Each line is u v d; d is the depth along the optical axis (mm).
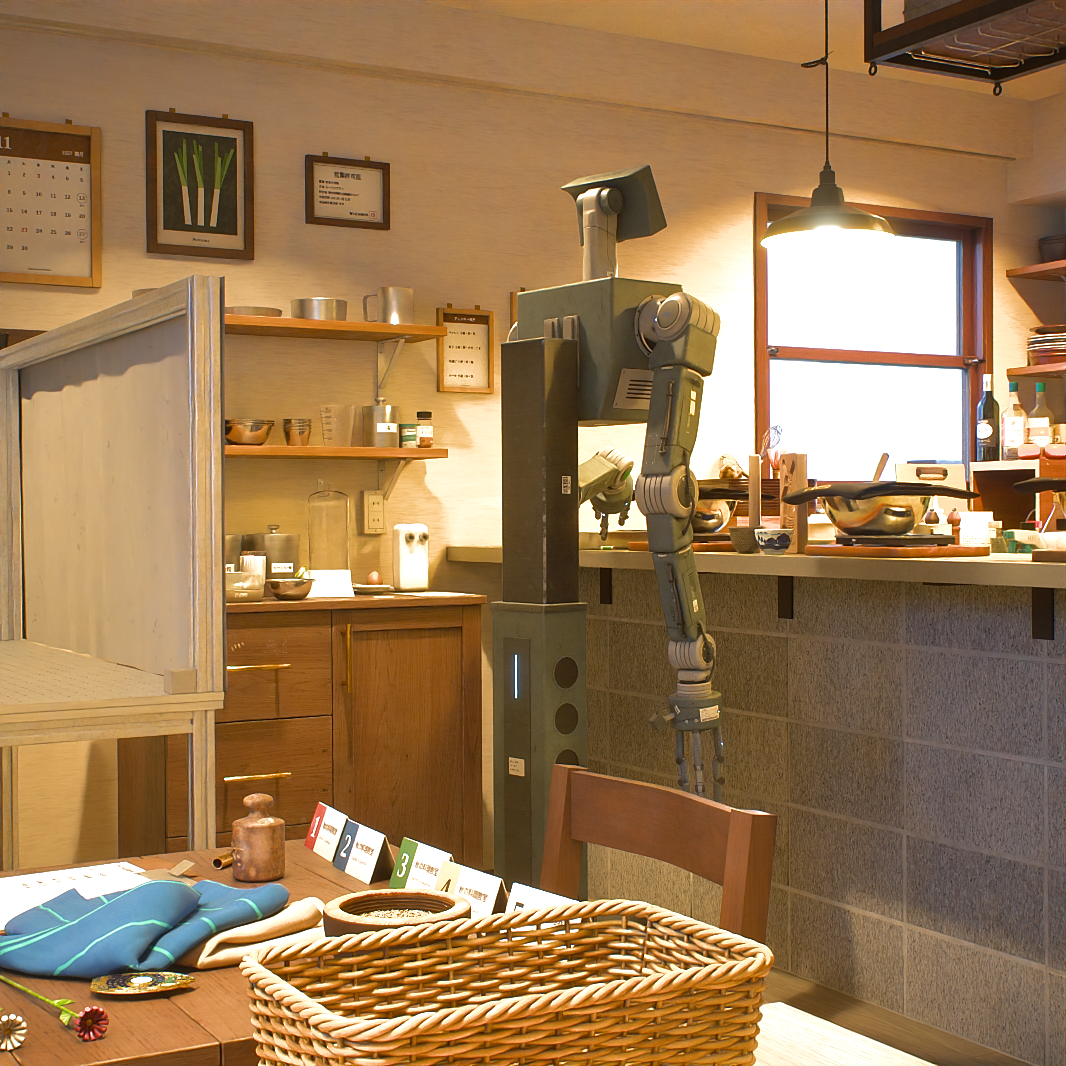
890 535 3329
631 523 5057
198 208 4378
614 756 4594
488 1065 911
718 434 5214
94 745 4258
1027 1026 3273
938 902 3488
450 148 4749
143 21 4190
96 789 4261
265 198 4477
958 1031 3440
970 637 3399
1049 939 3221
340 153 4583
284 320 4271
